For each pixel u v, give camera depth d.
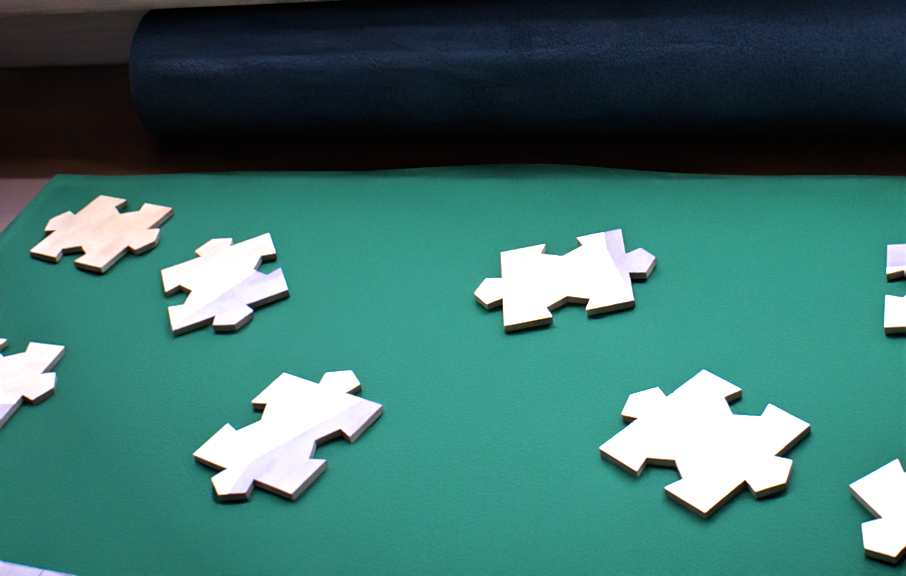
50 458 0.489
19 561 0.442
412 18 0.640
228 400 0.507
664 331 0.506
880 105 0.579
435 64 0.629
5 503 0.469
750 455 0.438
